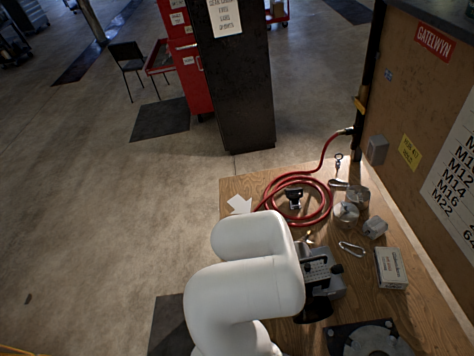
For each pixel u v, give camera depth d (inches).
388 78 35.68
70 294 80.18
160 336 67.79
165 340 66.95
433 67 27.11
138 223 95.36
